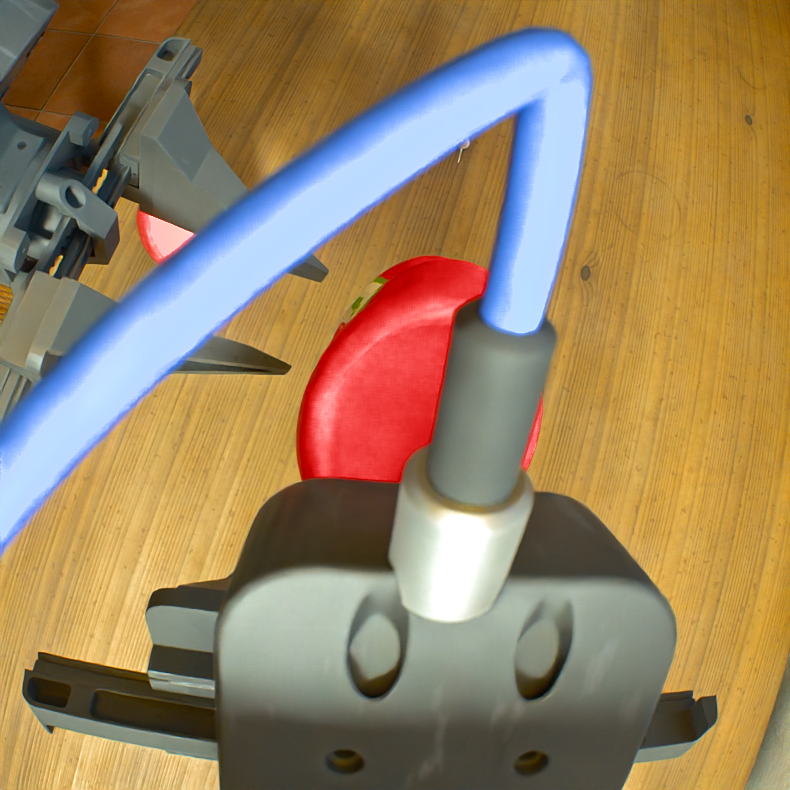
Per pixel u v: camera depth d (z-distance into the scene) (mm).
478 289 154
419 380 148
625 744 64
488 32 516
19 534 397
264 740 63
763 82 532
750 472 433
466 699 62
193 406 424
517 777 65
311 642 60
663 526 421
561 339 449
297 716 62
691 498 426
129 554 399
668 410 441
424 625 60
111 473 411
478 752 64
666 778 376
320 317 443
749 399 447
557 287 458
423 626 60
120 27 1400
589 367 445
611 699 63
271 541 66
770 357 456
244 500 412
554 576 60
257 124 479
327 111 484
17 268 187
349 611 60
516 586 60
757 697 392
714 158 499
